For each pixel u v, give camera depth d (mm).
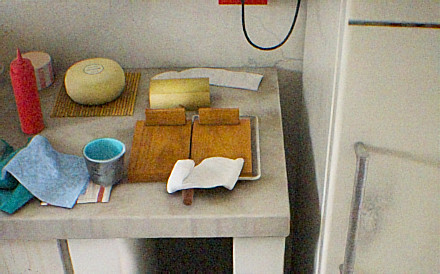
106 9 1763
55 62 1855
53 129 1666
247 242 1578
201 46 1854
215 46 1857
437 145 1320
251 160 1566
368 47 1175
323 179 1470
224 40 1846
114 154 1535
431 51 1184
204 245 2342
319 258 1558
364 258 1511
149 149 1579
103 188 1514
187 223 1479
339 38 1232
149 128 1636
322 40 1449
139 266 1909
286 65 1907
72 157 1558
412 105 1258
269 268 1636
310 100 1699
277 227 1500
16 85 1560
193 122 1662
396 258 1516
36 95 1598
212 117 1638
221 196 1513
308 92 1742
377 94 1239
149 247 2138
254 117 1687
